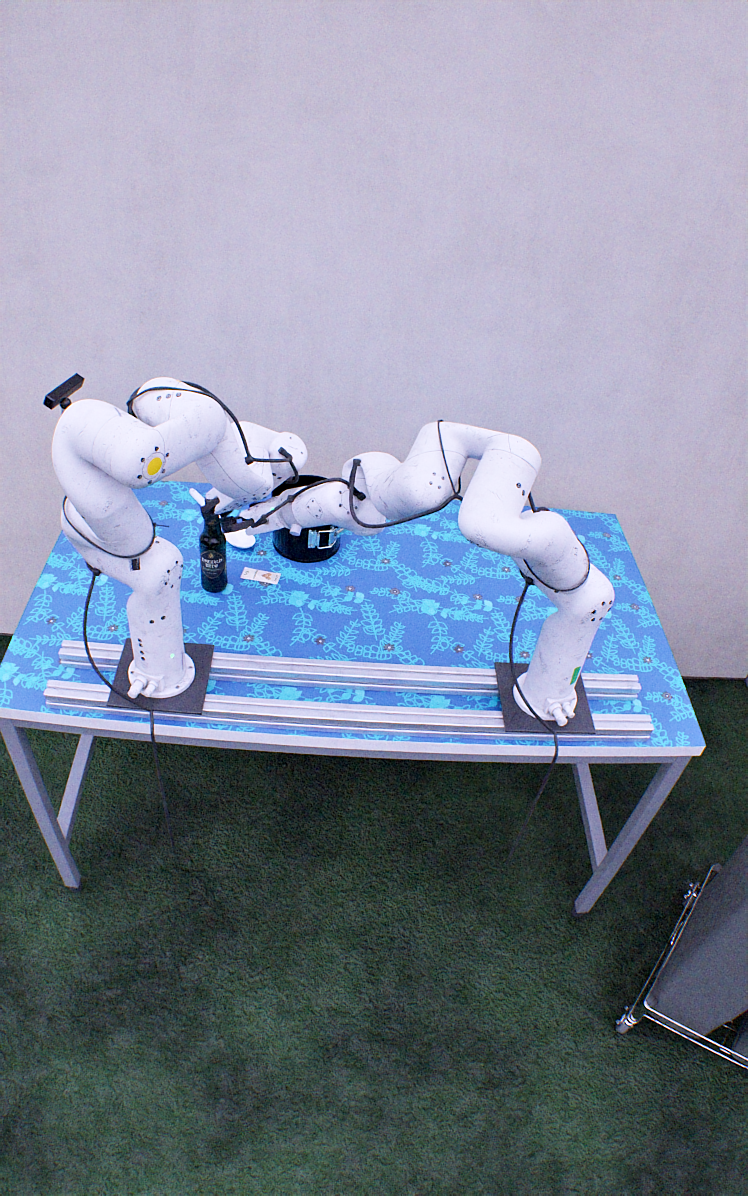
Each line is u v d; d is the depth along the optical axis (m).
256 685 1.514
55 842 1.742
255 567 1.793
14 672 1.476
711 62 1.410
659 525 2.299
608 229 1.726
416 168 1.653
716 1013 1.454
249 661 1.513
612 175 1.634
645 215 1.693
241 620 1.653
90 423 1.001
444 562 1.862
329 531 1.764
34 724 1.447
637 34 1.391
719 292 1.808
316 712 1.421
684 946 1.595
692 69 1.430
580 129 1.565
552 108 1.536
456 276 1.829
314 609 1.698
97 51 1.442
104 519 1.084
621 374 1.983
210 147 1.618
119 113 1.550
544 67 1.471
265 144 1.617
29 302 1.861
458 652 1.629
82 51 1.438
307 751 1.473
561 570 1.164
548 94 1.514
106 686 1.423
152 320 1.909
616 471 2.181
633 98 1.499
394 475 1.192
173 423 1.011
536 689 1.424
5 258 1.776
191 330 1.929
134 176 1.658
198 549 1.828
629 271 1.794
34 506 2.284
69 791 1.912
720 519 2.277
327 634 1.641
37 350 1.952
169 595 1.285
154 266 1.813
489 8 1.384
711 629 2.579
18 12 1.351
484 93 1.524
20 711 1.408
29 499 2.267
